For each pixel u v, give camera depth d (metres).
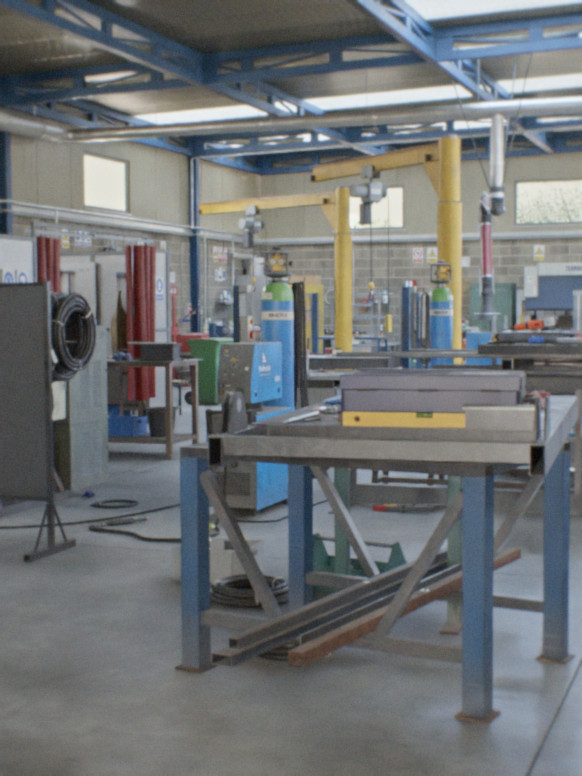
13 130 17.300
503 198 16.664
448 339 11.755
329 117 17.298
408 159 14.806
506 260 25.358
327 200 20.194
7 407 7.133
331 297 26.691
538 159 25.041
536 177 25.077
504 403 4.380
